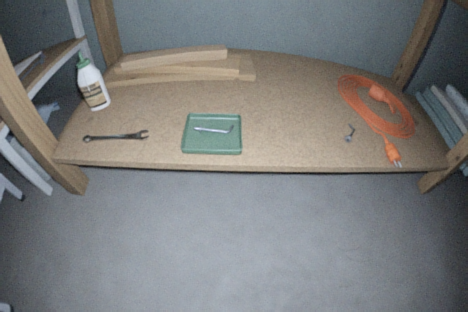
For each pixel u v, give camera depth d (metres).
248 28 0.621
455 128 0.520
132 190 0.502
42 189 0.412
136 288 0.354
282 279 0.398
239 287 0.384
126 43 0.623
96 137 0.368
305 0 0.518
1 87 0.157
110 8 0.459
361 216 0.498
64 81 0.700
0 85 0.153
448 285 0.315
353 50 0.657
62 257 0.353
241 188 0.534
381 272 0.394
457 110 0.549
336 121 0.458
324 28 0.599
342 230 0.473
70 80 0.705
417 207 0.516
